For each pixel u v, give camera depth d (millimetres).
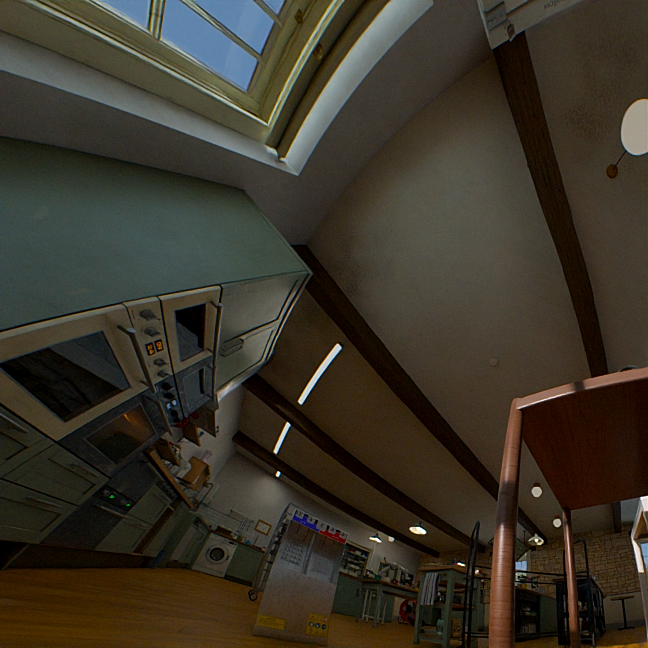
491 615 215
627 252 1042
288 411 1762
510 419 382
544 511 5276
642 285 1309
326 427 2394
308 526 914
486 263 1143
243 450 2070
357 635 1442
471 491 4409
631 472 576
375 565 6090
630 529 6033
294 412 1865
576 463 542
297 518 845
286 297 480
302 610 711
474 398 2525
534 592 4033
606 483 621
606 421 423
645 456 517
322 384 1763
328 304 912
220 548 1485
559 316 1677
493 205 691
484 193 598
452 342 1823
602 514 5516
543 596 4486
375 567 6071
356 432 2653
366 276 936
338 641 982
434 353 1895
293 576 718
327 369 1620
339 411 2226
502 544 254
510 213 764
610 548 5964
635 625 4692
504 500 286
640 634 2782
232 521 1915
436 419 2583
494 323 1704
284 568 676
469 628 1424
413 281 1140
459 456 3167
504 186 569
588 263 1179
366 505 4660
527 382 2385
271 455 2427
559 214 720
